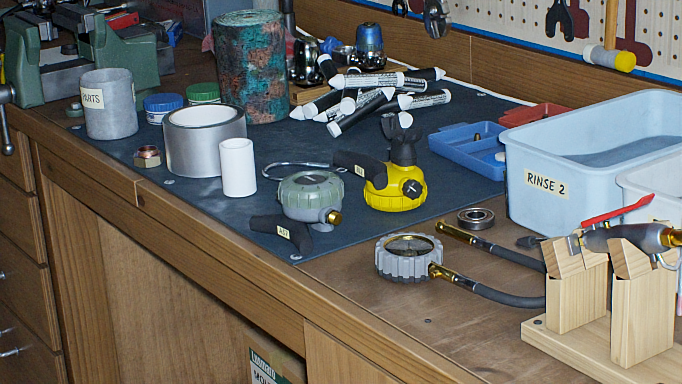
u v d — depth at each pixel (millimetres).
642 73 1599
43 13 2319
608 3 1525
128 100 1719
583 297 1087
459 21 1849
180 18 2300
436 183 1494
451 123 1707
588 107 1417
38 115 1871
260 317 1430
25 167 2003
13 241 2165
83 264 2087
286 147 1652
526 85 1762
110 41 1821
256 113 1744
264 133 1714
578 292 1081
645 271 997
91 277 2104
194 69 2068
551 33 1642
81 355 2137
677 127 1452
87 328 2128
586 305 1093
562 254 1062
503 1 1753
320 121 1741
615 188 1247
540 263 1243
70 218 2048
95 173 1687
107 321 2148
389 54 2032
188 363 2290
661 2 1506
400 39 1994
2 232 2238
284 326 1382
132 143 1707
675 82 1555
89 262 2093
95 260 2099
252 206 1458
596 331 1086
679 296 1136
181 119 1611
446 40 1892
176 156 1559
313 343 1290
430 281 1244
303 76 1839
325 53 2001
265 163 1597
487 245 1294
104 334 2152
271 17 1733
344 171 1544
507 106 1765
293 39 2111
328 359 1270
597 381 1042
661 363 1027
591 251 1080
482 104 1781
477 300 1198
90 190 1811
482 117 1725
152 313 2211
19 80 1762
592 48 1562
